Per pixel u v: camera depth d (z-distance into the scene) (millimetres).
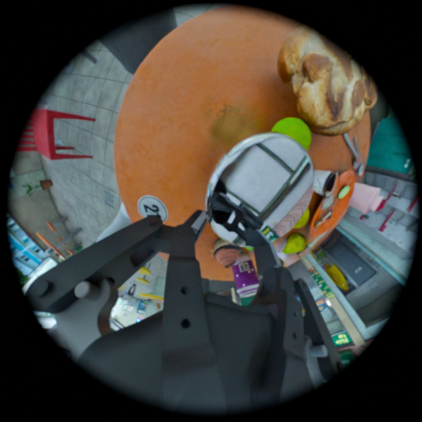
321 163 120
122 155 101
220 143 110
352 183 121
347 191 140
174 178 132
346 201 158
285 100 71
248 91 70
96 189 747
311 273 1201
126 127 81
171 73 51
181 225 51
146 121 83
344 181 129
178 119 89
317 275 1076
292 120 60
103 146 531
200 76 58
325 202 164
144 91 59
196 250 227
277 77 52
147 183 131
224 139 108
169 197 148
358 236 676
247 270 189
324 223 214
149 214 162
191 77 58
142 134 92
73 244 1300
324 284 877
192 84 64
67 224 991
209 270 299
